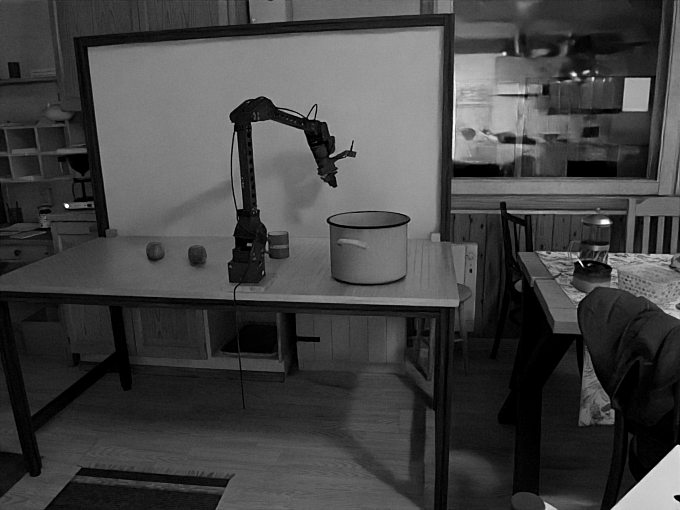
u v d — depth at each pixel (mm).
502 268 2913
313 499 1887
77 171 2707
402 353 2723
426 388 2642
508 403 2129
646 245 2556
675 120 2585
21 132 3000
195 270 1908
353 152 2071
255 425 2359
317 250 2146
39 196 3188
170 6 2507
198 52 2234
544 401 2484
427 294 1594
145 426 2363
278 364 2748
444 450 1692
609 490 1401
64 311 2859
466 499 1863
